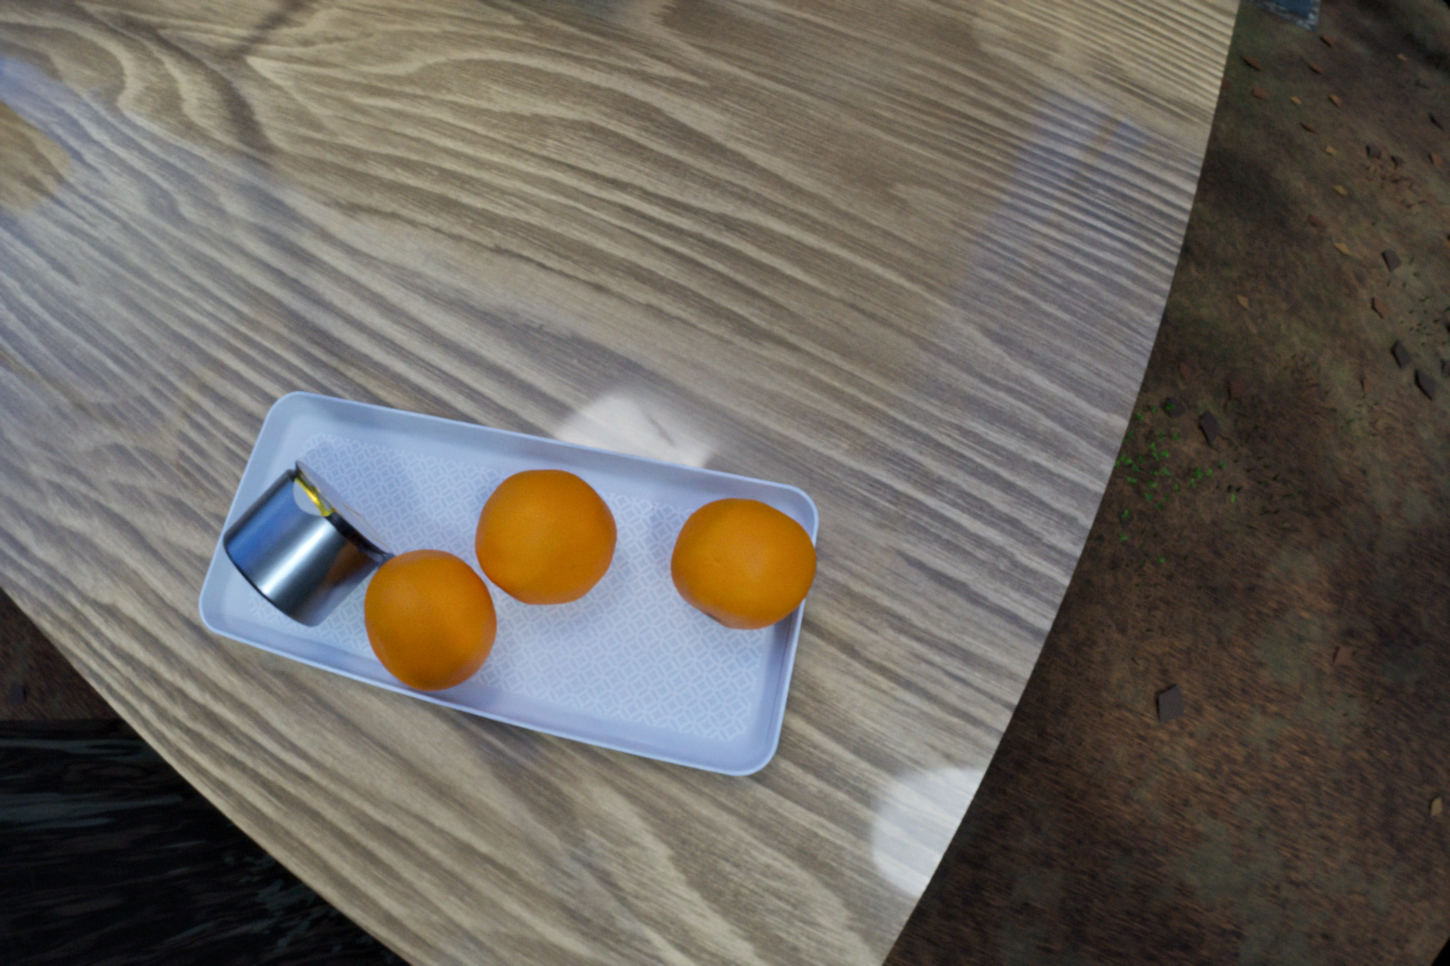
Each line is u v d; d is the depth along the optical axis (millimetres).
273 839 302
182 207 434
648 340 388
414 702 326
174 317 403
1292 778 957
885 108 445
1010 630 333
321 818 307
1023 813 965
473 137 442
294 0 510
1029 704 1019
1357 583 1060
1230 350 1218
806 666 330
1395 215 1344
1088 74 462
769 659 328
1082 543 346
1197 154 437
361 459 364
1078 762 987
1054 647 1046
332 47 484
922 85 453
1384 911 875
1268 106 1454
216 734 319
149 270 417
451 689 325
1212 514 1111
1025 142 436
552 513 294
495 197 424
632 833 306
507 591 304
